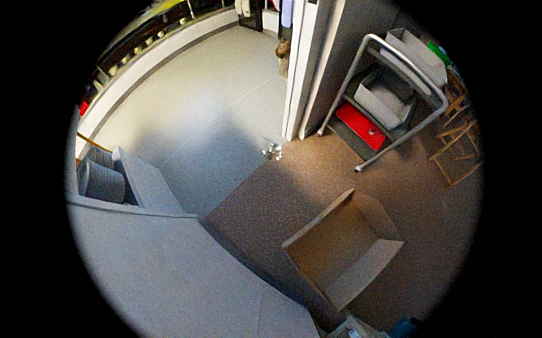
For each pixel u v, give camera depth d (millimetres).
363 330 452
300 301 775
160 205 782
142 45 1184
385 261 716
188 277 370
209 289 391
